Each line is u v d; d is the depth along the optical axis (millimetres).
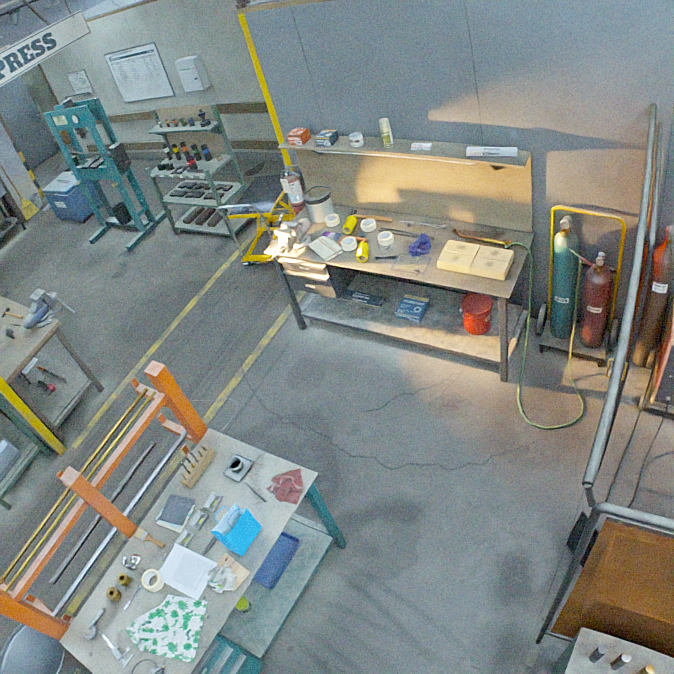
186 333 5158
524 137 3211
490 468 3505
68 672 2583
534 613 2761
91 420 4647
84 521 3894
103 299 5930
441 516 3356
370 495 3582
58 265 6812
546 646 2604
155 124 7759
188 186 6164
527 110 3060
